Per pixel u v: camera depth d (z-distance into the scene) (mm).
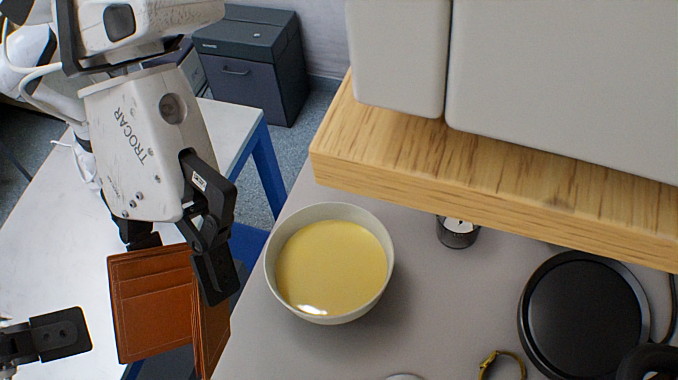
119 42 282
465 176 172
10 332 282
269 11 1805
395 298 636
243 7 1839
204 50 1810
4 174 2059
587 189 164
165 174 319
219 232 334
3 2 324
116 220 403
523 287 625
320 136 187
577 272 611
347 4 141
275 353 607
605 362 538
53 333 295
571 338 562
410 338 604
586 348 552
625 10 107
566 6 113
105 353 781
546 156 174
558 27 119
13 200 1962
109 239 913
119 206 366
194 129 335
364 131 187
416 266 658
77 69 291
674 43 107
